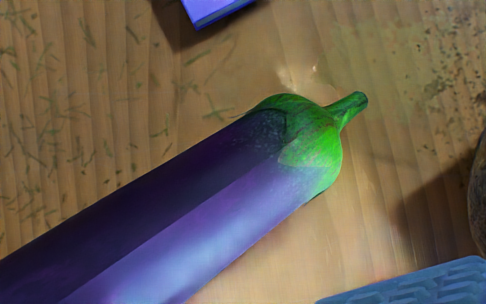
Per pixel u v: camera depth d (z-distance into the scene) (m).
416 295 0.058
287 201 0.237
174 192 0.229
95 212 0.232
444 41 0.269
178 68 0.272
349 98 0.252
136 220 0.226
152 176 0.236
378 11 0.271
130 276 0.222
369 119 0.267
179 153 0.268
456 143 0.264
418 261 0.260
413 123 0.266
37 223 0.268
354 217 0.263
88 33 0.275
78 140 0.270
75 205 0.268
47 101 0.272
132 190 0.234
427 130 0.265
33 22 0.276
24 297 0.219
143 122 0.270
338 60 0.269
